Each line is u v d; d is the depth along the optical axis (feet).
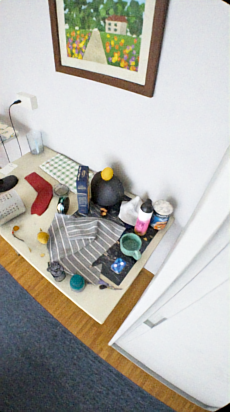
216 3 1.313
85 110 3.054
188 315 0.978
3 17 2.744
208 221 0.430
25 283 4.807
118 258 2.684
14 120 4.575
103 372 3.655
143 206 2.562
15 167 3.860
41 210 3.180
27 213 3.160
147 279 5.048
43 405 3.165
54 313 4.402
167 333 1.376
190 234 0.491
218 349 1.027
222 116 1.924
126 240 2.898
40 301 4.555
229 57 1.549
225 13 1.332
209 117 2.018
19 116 4.329
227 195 0.363
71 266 2.630
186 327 1.095
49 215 3.157
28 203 3.292
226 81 1.695
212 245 0.585
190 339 1.183
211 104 1.921
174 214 3.260
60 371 3.617
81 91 2.860
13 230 2.943
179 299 0.927
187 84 1.943
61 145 4.024
